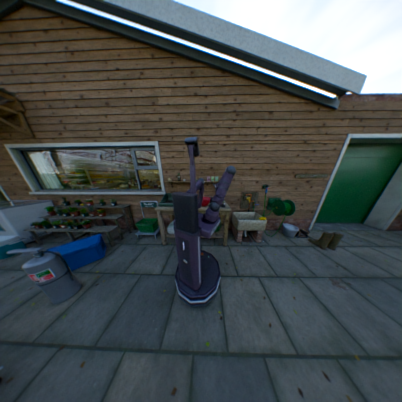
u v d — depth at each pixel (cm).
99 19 128.0
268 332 81.4
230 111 161.8
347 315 90.7
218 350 72.9
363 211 256.5
